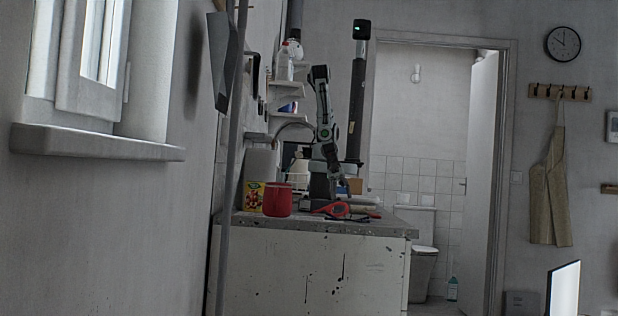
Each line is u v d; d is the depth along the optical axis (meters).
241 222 2.574
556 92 6.250
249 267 2.564
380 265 2.575
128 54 1.753
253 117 3.869
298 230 2.578
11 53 0.850
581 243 6.189
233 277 2.561
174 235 1.944
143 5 1.761
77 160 1.115
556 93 6.250
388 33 6.255
